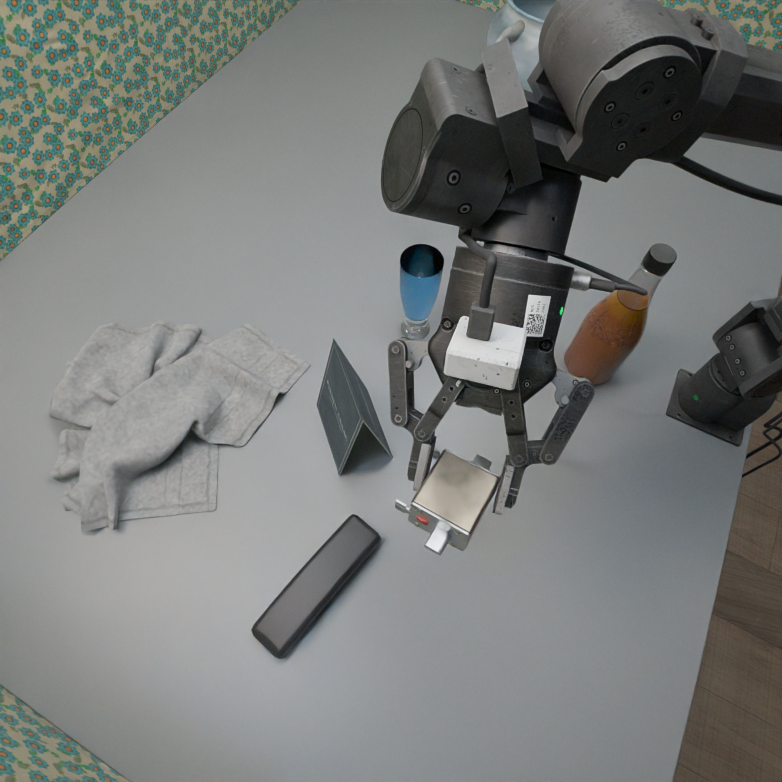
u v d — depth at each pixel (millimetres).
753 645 1352
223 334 747
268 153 929
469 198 278
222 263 808
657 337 756
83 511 597
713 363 634
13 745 442
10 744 441
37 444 664
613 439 680
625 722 531
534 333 307
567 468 660
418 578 596
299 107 991
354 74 1044
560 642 566
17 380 707
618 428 687
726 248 840
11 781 391
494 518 630
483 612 580
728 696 1296
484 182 275
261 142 942
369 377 718
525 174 271
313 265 809
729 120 265
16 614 570
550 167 289
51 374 713
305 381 713
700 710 1281
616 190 898
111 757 510
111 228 840
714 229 860
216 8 973
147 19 854
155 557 602
